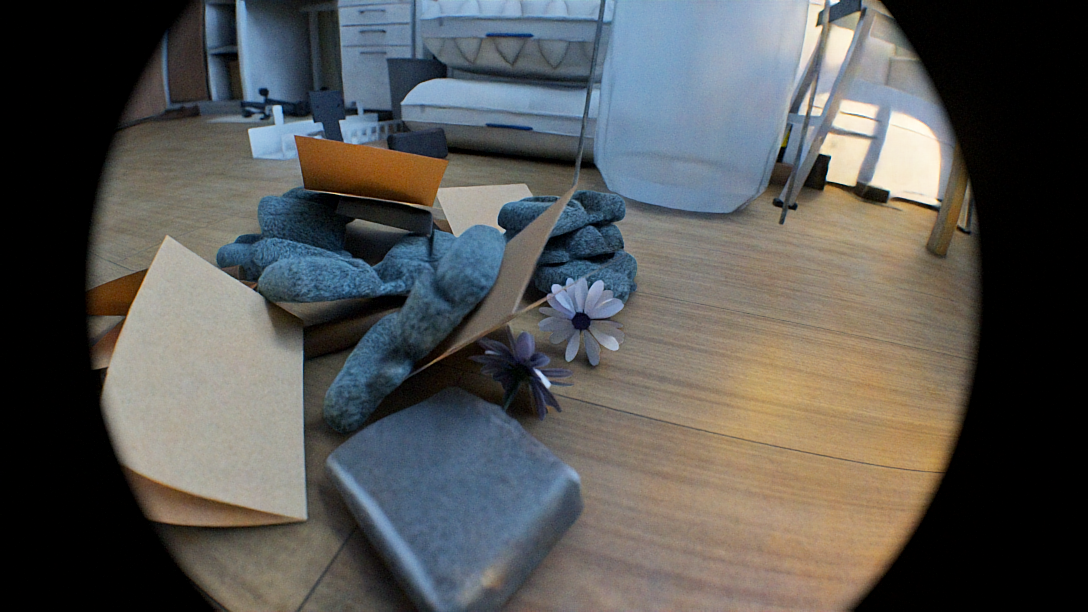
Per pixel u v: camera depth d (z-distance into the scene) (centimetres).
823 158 116.7
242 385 19.4
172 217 53.3
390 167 41.1
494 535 14.3
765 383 29.9
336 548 16.6
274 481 17.4
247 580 14.4
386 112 253.6
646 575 16.7
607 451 23.1
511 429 17.9
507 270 21.3
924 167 118.2
